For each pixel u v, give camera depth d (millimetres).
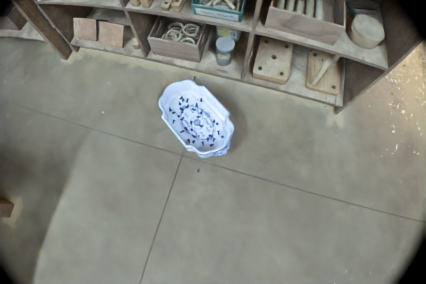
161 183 1137
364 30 766
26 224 1087
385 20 829
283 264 994
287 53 1183
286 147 1172
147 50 1248
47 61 1429
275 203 1085
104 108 1288
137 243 1049
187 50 1160
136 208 1102
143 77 1343
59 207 1114
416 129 1172
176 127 1195
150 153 1190
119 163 1179
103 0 941
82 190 1139
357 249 993
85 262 1024
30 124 1278
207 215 1080
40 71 1405
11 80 1399
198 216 1080
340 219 1044
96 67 1385
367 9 878
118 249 1042
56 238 1062
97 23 1382
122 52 1290
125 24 1330
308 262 990
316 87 1140
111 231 1070
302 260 995
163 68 1358
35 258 1029
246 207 1084
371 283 932
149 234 1061
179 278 993
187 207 1095
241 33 1300
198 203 1099
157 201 1109
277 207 1078
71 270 1011
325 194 1087
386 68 777
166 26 1324
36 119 1287
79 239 1060
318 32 779
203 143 1152
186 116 1214
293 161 1147
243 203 1091
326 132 1189
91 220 1089
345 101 1109
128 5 919
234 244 1033
